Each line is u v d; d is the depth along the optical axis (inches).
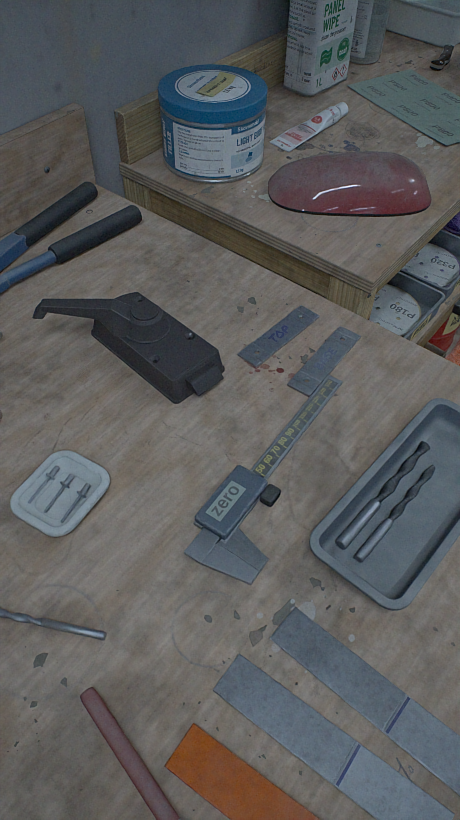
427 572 17.20
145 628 16.90
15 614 16.88
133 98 31.27
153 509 19.28
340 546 18.32
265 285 26.34
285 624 17.00
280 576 17.96
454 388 22.81
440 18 42.46
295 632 16.86
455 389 22.78
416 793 14.46
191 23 31.80
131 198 33.96
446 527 18.82
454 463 20.51
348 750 15.03
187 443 20.94
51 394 22.19
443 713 15.66
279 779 14.65
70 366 23.09
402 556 18.32
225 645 16.66
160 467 20.29
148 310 22.43
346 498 18.68
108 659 16.35
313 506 19.48
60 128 27.71
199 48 33.17
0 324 24.46
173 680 16.05
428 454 20.72
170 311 25.16
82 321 24.66
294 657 16.43
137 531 18.78
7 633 16.72
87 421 21.44
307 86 37.61
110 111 30.51
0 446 20.68
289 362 23.47
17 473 20.01
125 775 14.63
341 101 37.82
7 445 20.71
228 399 22.22
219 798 14.27
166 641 16.69
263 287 26.25
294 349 23.92
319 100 37.83
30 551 18.28
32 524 18.35
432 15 42.68
